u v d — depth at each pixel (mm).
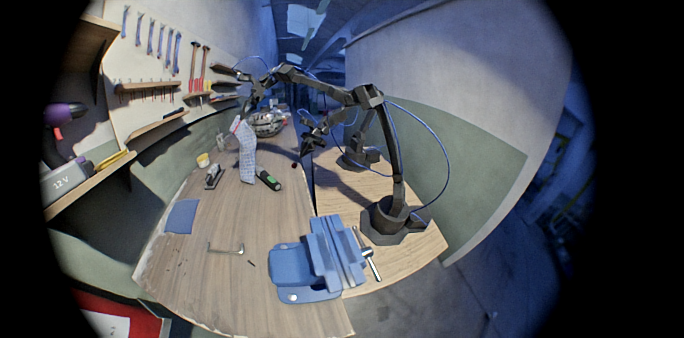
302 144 613
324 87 313
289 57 7542
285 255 195
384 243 323
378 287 196
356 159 708
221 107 917
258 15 969
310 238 184
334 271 132
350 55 2105
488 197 255
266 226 328
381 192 553
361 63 1847
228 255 214
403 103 1248
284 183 507
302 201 427
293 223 347
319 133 621
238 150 791
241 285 150
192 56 267
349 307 492
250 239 280
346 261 145
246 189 462
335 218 220
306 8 1561
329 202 515
